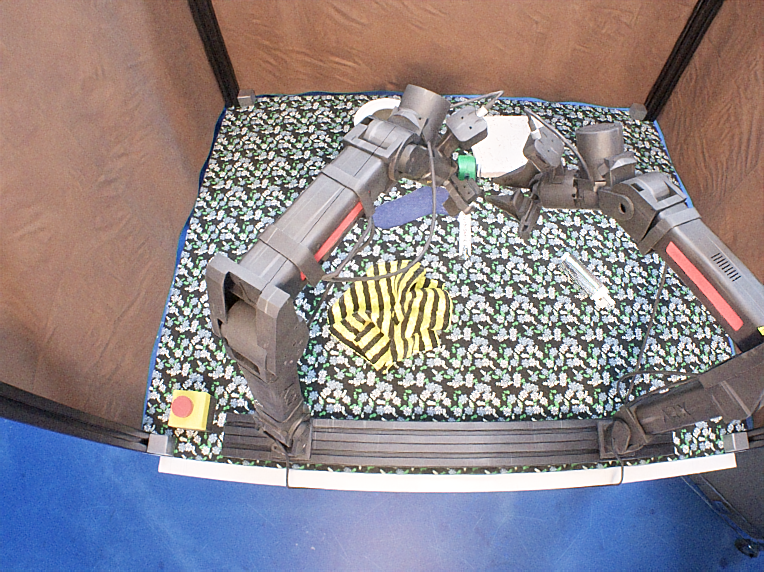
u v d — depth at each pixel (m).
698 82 0.925
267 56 1.075
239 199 1.023
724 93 0.823
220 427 0.782
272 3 0.930
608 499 1.319
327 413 0.795
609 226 0.976
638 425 0.589
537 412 0.788
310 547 1.280
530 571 1.227
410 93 0.514
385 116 1.032
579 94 1.147
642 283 0.907
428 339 0.854
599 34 0.962
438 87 1.156
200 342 0.860
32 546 1.228
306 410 0.627
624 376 0.561
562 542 1.265
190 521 1.308
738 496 1.042
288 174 1.055
